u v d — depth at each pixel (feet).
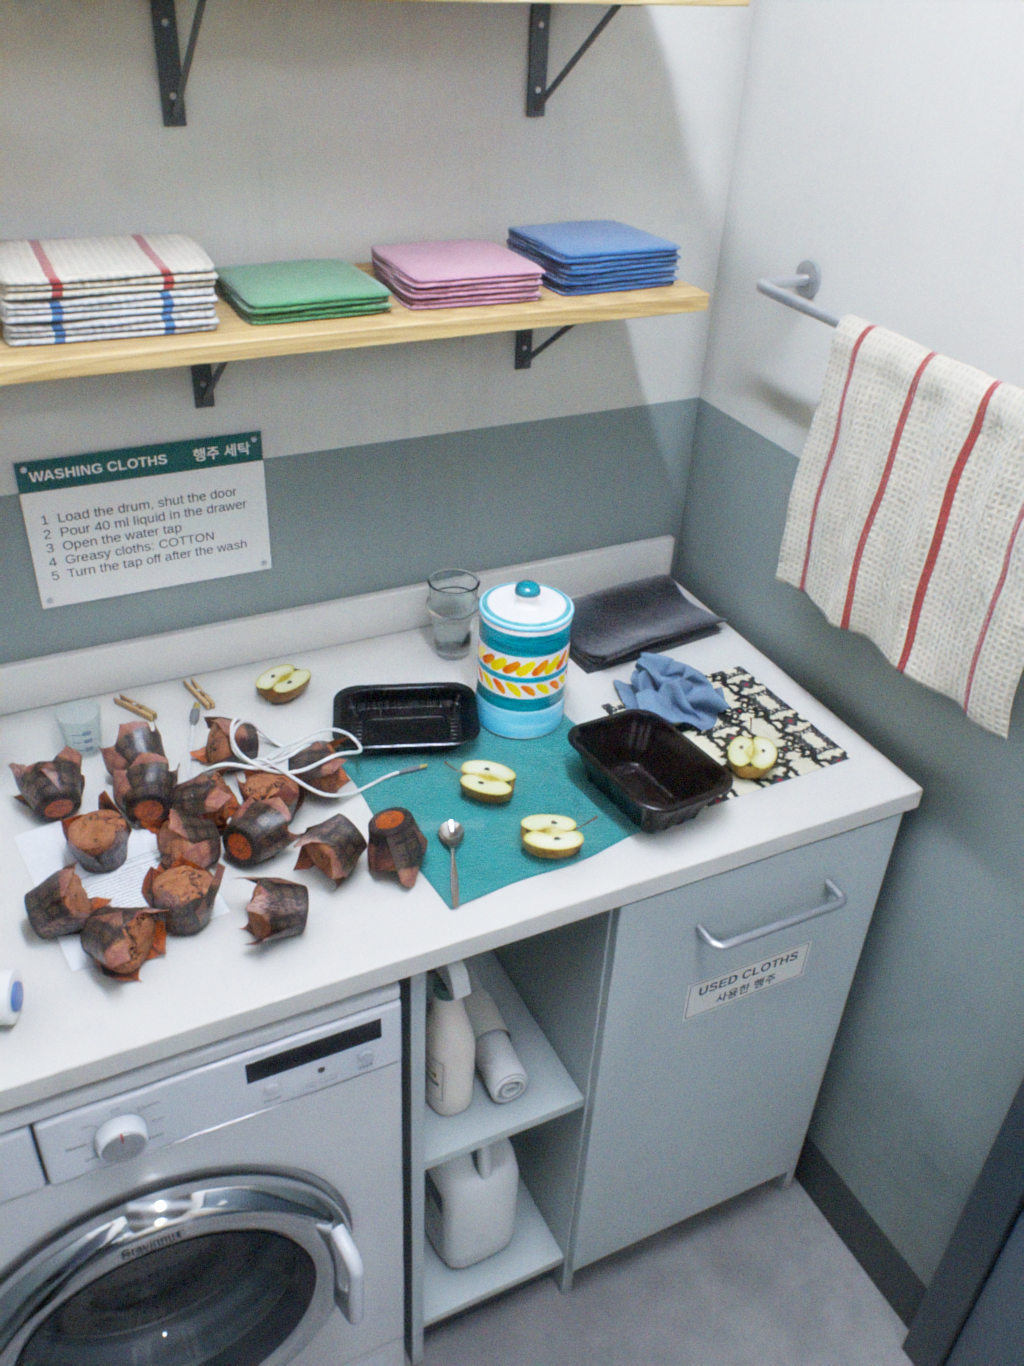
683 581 6.386
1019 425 3.763
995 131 3.998
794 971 5.255
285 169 4.442
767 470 5.518
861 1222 6.151
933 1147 5.476
